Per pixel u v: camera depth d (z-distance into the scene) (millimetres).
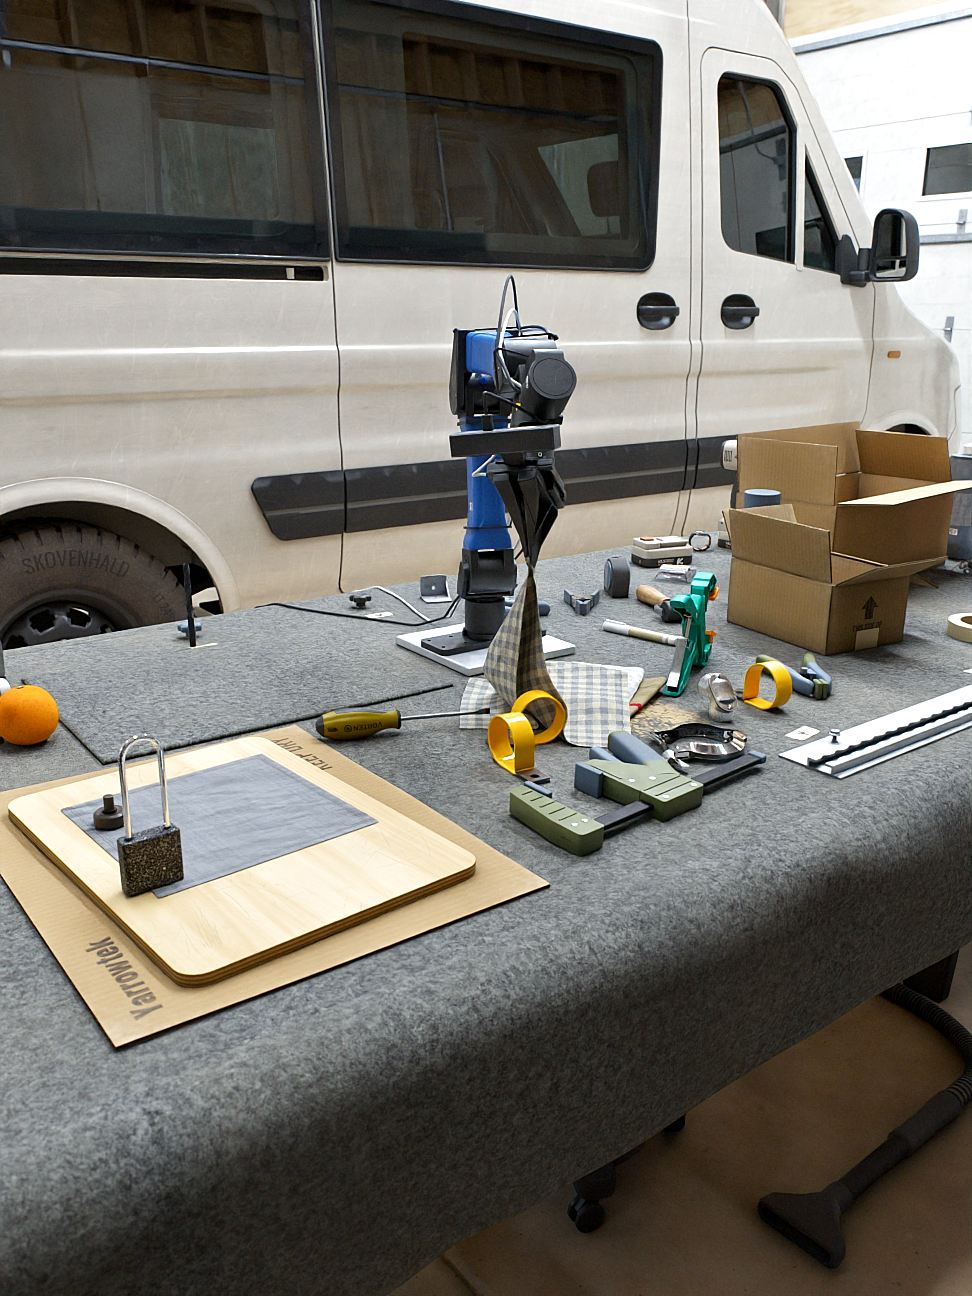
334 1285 824
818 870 1078
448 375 3392
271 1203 753
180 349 2887
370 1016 820
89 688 1517
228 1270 743
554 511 1356
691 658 1547
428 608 1955
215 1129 727
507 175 5546
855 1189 1669
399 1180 826
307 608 1953
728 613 1870
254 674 1578
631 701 1458
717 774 1214
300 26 2928
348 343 3174
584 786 1200
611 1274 1558
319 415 3178
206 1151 720
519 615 1354
